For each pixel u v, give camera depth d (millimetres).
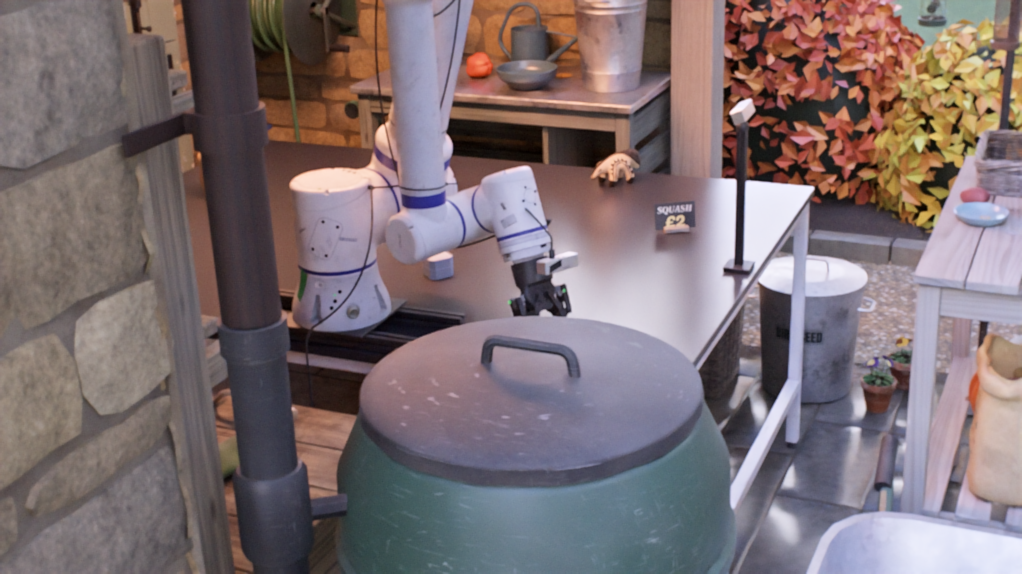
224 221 1434
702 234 3232
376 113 4254
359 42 4664
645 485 1529
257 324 1479
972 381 3172
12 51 1231
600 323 1823
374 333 2672
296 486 1559
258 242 1450
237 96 1389
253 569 1610
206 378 1584
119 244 1391
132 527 1460
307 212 2613
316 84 4794
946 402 3318
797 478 3640
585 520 1497
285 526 1563
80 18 1308
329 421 2135
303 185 2630
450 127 4588
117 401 1419
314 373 4362
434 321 2756
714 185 3584
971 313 2688
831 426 3908
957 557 2294
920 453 2823
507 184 2540
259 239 1450
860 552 2320
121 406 1426
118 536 1439
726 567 1651
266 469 1542
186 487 1549
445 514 1513
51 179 1292
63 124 1298
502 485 1501
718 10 4032
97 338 1381
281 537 1566
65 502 1366
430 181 2515
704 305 2825
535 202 2561
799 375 3705
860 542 2323
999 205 3056
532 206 2553
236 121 1391
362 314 2678
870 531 2330
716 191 3536
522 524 1491
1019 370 2907
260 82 4881
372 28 4611
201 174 3592
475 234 2630
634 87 4016
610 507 1507
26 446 1295
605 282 2965
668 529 1538
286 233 3339
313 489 1938
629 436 1529
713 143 4154
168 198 1480
